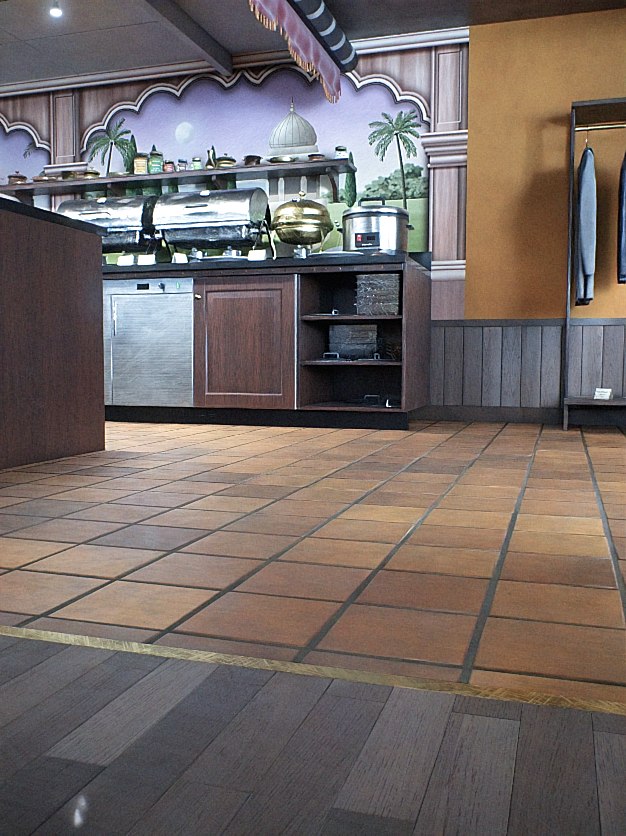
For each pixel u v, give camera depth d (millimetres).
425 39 4685
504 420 4700
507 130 4581
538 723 803
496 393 4707
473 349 4729
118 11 4418
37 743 757
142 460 2888
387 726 796
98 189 5369
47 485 2308
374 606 1189
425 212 4758
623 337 4471
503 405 4699
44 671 933
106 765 717
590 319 4513
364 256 4038
